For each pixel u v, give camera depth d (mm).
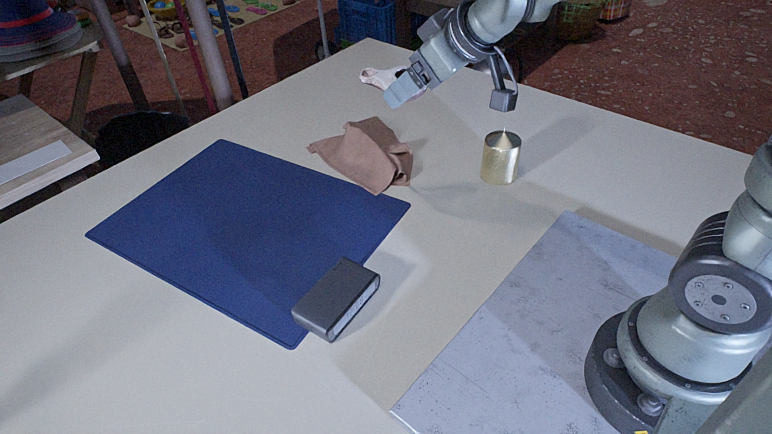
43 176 992
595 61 2933
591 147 989
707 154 949
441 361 631
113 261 831
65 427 614
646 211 841
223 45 3469
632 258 740
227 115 1177
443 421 573
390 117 1123
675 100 2547
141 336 712
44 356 696
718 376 467
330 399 622
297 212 894
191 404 628
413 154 1009
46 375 672
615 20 3374
